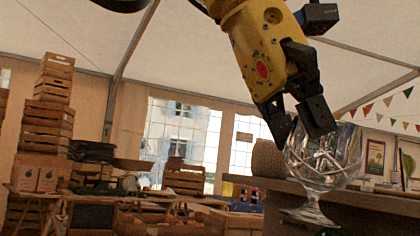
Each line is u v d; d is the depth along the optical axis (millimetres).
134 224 1726
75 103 5450
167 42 4916
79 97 5476
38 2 4192
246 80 472
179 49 5058
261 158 733
